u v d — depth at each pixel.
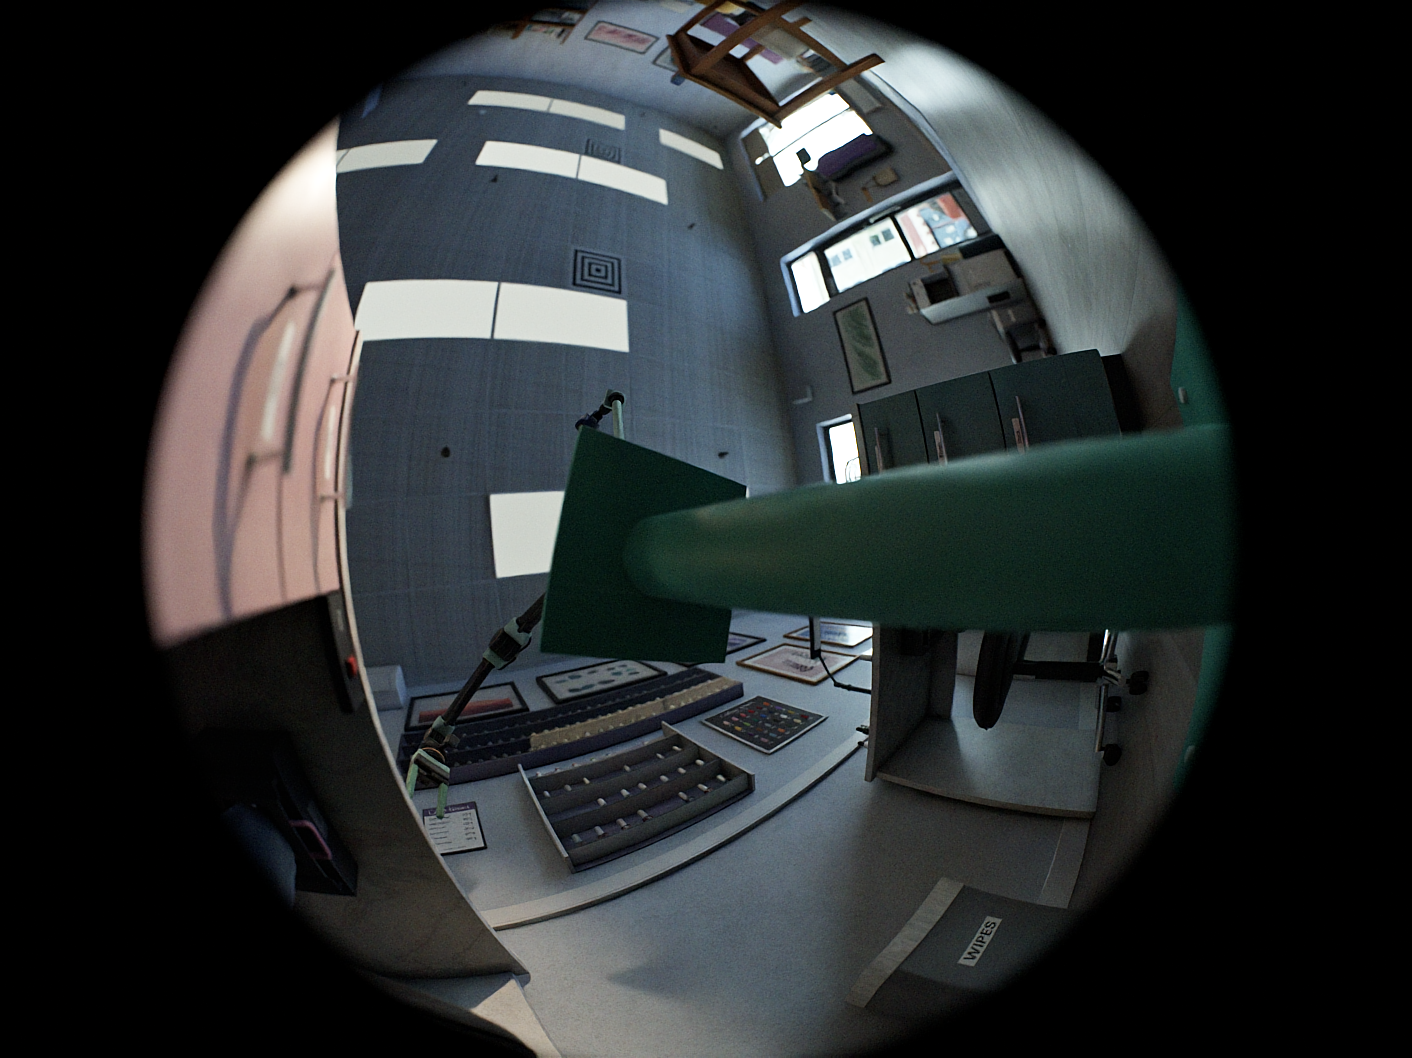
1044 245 0.561
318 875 0.128
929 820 0.679
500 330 2.400
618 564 0.559
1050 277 0.723
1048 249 0.542
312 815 0.180
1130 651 0.456
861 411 0.898
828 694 1.663
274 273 0.075
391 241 1.728
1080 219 0.203
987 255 1.754
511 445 2.482
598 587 0.539
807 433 4.081
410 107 1.180
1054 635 1.095
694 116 3.625
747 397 3.859
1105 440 0.126
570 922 0.491
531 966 0.331
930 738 1.003
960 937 0.196
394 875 0.246
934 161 1.905
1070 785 0.470
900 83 0.603
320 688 0.259
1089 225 0.184
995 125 0.224
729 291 3.849
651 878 0.649
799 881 0.602
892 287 2.893
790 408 4.232
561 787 1.064
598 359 2.898
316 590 0.222
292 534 0.179
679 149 3.595
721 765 1.137
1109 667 0.439
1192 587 0.059
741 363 3.850
